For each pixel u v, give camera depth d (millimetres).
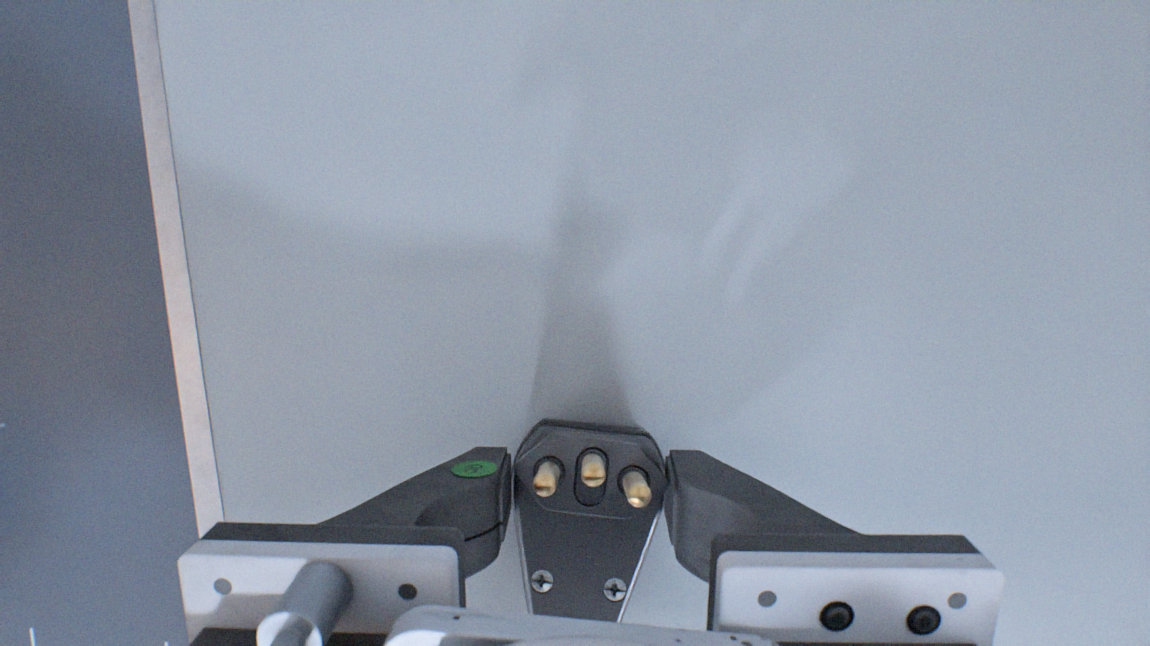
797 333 202
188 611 106
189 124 211
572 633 88
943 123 208
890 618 104
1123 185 205
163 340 205
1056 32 210
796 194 206
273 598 105
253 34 214
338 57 213
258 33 214
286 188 209
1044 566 195
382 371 203
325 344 204
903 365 201
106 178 210
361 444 201
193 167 210
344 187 209
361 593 105
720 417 200
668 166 208
